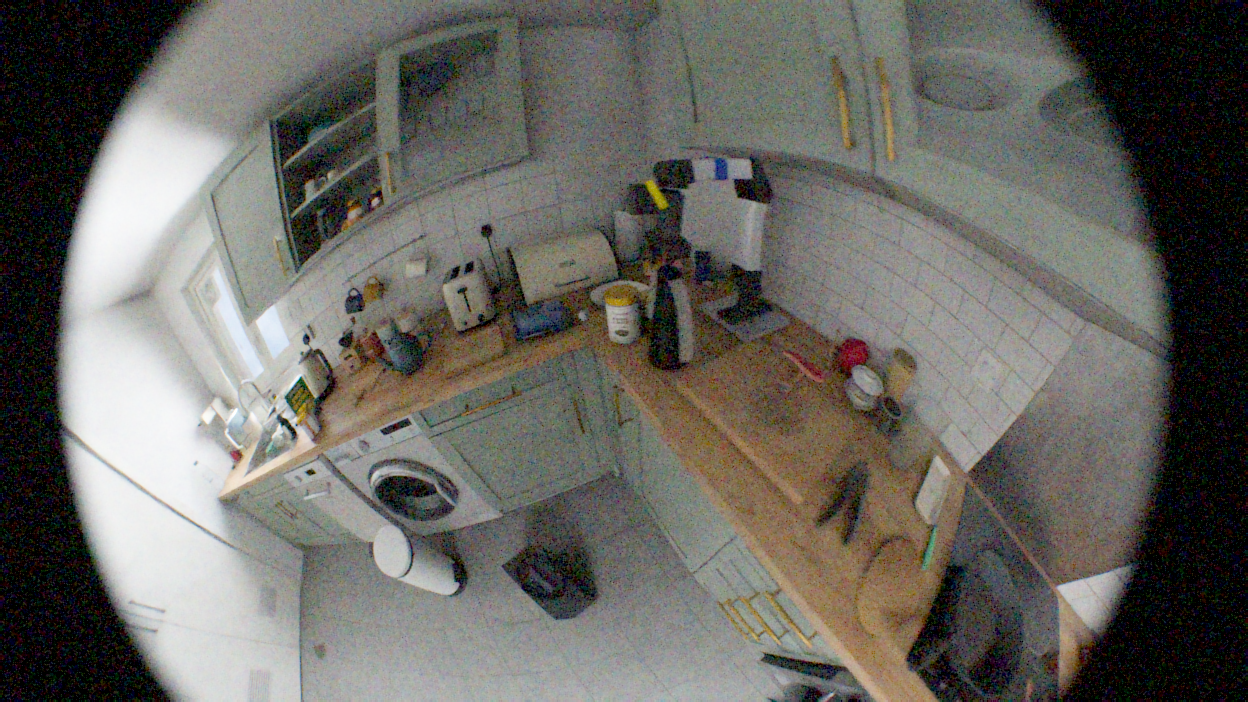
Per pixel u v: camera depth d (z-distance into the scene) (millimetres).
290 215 258
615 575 974
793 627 217
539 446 1012
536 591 698
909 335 378
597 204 1158
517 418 885
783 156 362
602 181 1099
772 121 283
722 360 615
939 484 204
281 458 363
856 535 240
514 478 1051
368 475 712
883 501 271
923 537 153
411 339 700
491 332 824
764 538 315
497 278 1148
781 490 370
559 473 1157
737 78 268
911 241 284
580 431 1052
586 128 909
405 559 605
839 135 187
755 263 658
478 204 920
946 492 169
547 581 736
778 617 331
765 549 300
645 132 1015
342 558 691
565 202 1093
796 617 261
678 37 262
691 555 757
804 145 262
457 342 805
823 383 543
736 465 431
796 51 120
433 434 757
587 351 870
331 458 570
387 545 624
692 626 712
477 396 781
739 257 677
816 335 693
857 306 535
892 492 273
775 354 645
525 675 491
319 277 612
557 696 408
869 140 144
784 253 727
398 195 528
